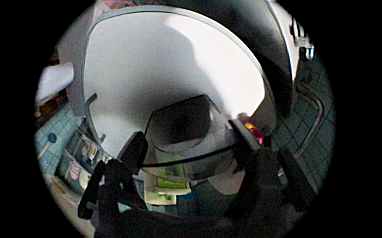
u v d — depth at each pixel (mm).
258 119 139
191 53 62
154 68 70
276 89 111
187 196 356
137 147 59
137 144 60
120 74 62
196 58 67
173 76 79
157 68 70
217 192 401
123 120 108
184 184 138
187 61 69
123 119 107
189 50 60
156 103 99
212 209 318
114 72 56
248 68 68
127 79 70
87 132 367
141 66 64
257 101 106
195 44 54
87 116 50
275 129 199
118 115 100
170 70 74
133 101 91
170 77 80
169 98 97
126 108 96
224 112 118
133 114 104
